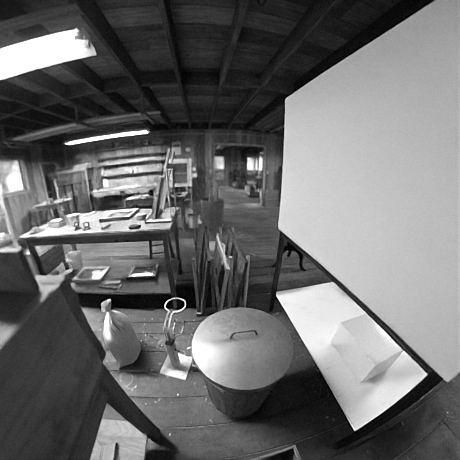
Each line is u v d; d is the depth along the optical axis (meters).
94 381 0.346
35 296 0.256
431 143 0.300
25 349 0.187
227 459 0.587
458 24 0.157
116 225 1.442
